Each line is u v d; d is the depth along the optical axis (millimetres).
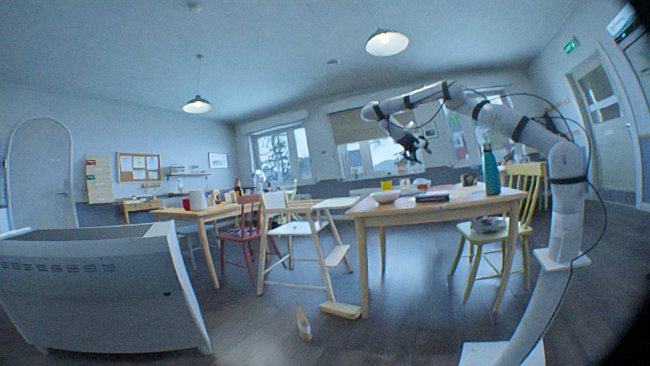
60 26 753
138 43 1496
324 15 1586
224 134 4693
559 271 191
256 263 1942
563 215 224
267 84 3097
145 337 487
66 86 1664
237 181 1948
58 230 668
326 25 1754
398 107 684
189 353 582
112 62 1638
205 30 1601
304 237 2822
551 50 1187
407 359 465
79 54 1252
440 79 2961
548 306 174
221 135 4606
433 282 1069
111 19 1017
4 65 619
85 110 2093
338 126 3812
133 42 1452
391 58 2458
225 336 767
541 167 622
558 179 243
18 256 280
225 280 1537
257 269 1778
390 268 1454
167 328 549
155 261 575
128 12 1026
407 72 2882
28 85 1190
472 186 1025
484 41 1703
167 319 564
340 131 3795
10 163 1079
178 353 565
